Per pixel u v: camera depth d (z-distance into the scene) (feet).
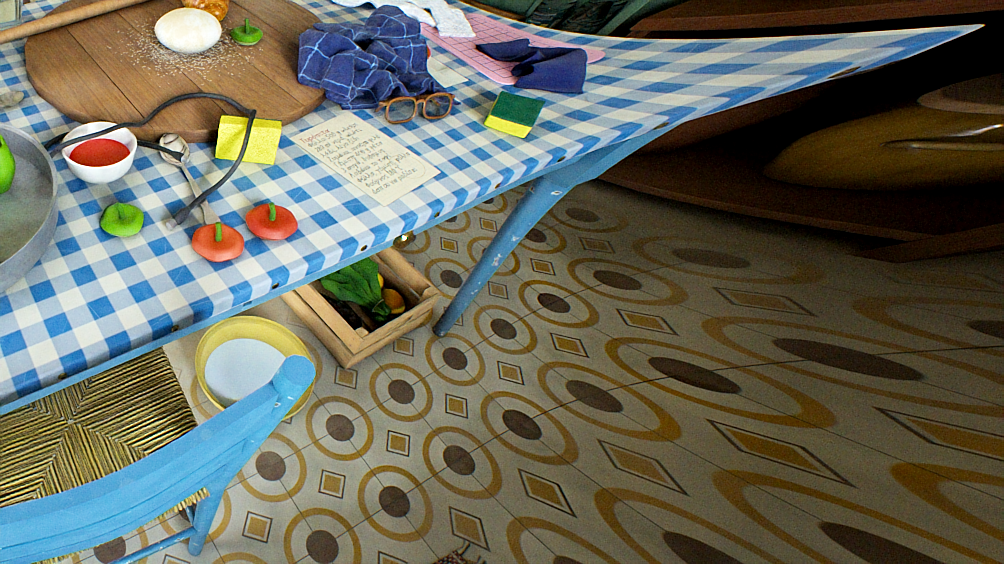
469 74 2.803
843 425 4.078
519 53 2.861
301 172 2.275
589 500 3.593
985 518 3.846
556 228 5.251
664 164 5.517
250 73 2.711
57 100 2.629
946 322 4.602
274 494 3.665
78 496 1.193
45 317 1.815
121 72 2.770
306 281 2.376
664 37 5.214
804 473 3.864
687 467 3.793
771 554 3.573
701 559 3.498
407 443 3.841
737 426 4.000
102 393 2.703
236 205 2.153
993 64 5.518
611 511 3.571
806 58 2.577
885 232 4.886
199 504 2.592
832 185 5.142
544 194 3.147
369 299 4.458
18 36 3.043
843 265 4.906
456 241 5.193
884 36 2.604
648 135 2.805
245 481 3.741
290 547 3.409
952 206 5.003
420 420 3.956
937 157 4.900
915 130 4.921
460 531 3.418
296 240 2.009
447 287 4.811
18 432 2.579
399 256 4.480
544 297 4.673
